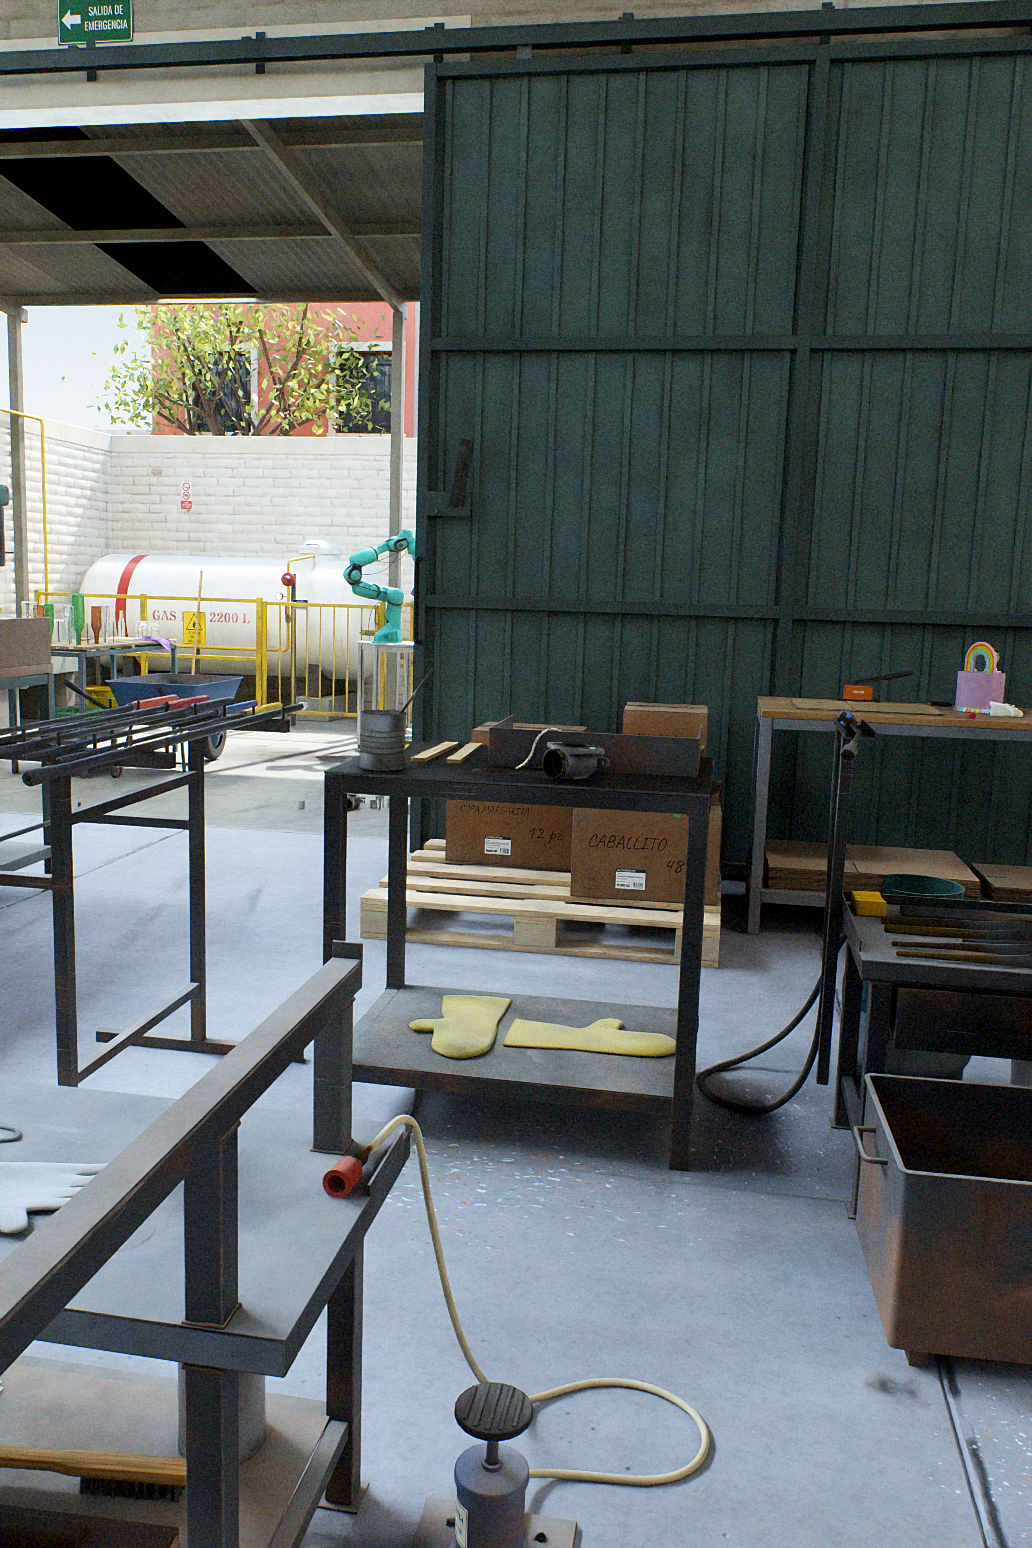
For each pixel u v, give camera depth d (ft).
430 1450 5.522
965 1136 7.229
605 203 15.793
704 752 14.135
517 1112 9.105
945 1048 7.440
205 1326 3.594
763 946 13.602
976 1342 6.130
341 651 33.511
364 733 8.405
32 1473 4.736
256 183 24.167
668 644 16.474
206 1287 3.582
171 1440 4.941
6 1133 4.800
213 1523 3.699
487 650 16.939
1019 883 13.991
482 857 15.163
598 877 13.602
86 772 23.447
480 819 15.100
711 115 15.407
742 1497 5.294
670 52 15.254
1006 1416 5.873
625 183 15.712
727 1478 5.404
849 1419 5.817
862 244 15.307
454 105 15.956
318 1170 4.577
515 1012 9.737
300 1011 4.214
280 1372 3.552
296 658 33.962
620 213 15.777
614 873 13.568
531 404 16.339
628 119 15.593
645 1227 7.515
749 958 13.137
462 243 16.195
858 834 16.383
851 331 15.479
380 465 36.059
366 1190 4.438
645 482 16.217
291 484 36.630
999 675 14.063
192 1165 3.307
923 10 14.649
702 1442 5.586
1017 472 15.366
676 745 8.529
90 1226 2.783
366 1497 5.226
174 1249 4.009
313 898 15.062
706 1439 5.599
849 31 14.987
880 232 15.219
